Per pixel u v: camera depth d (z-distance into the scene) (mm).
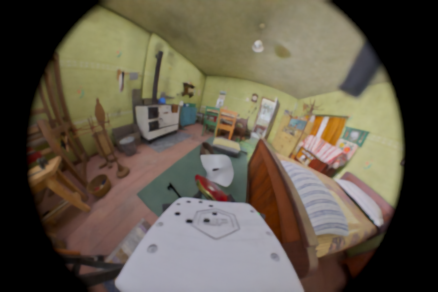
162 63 1034
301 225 80
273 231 154
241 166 535
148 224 361
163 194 253
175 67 1444
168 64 1216
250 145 2449
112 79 438
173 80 1669
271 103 3979
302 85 1136
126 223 276
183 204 71
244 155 687
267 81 2001
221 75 2712
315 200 126
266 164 450
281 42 415
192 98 2899
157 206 204
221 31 555
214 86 3068
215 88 3102
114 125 819
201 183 162
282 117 2607
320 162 716
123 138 858
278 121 2784
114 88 548
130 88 818
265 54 854
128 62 491
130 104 982
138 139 1170
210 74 2773
